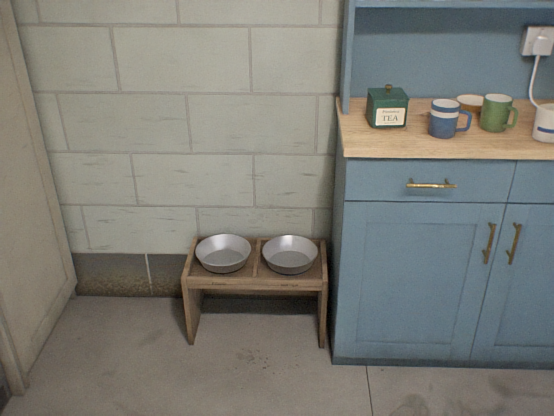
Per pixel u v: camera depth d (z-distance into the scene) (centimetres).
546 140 155.5
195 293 215.9
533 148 153.1
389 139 158.6
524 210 164.4
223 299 237.5
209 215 216.4
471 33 176.4
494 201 163.2
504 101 163.3
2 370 184.7
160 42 182.6
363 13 174.4
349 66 167.3
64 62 187.1
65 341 216.3
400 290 182.4
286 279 196.6
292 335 218.8
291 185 208.4
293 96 190.5
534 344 192.6
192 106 193.7
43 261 204.1
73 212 217.9
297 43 181.3
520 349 193.0
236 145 200.7
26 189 190.5
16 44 180.6
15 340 184.5
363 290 183.0
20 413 187.3
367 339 194.1
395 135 161.0
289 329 221.7
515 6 156.9
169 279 233.4
